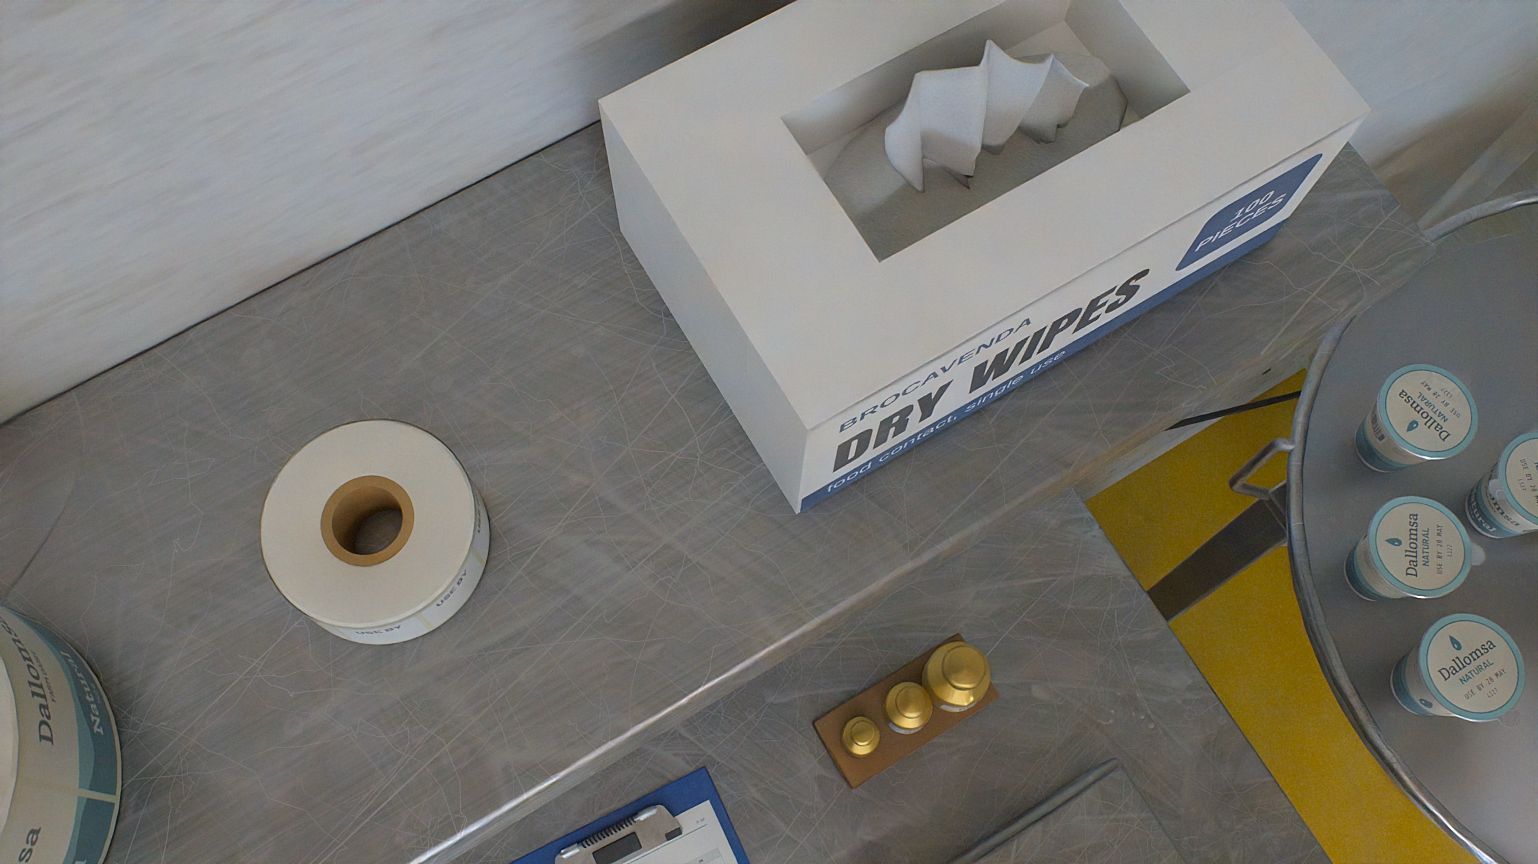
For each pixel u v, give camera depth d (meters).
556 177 0.482
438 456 0.421
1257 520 1.165
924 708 0.949
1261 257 0.478
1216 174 0.397
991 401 0.457
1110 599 1.033
